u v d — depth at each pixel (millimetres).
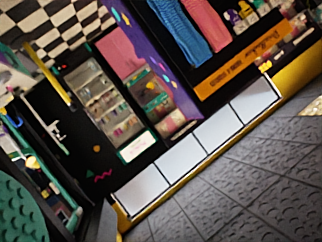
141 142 4589
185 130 5110
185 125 5110
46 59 4108
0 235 63
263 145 4568
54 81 3150
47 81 5018
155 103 4877
